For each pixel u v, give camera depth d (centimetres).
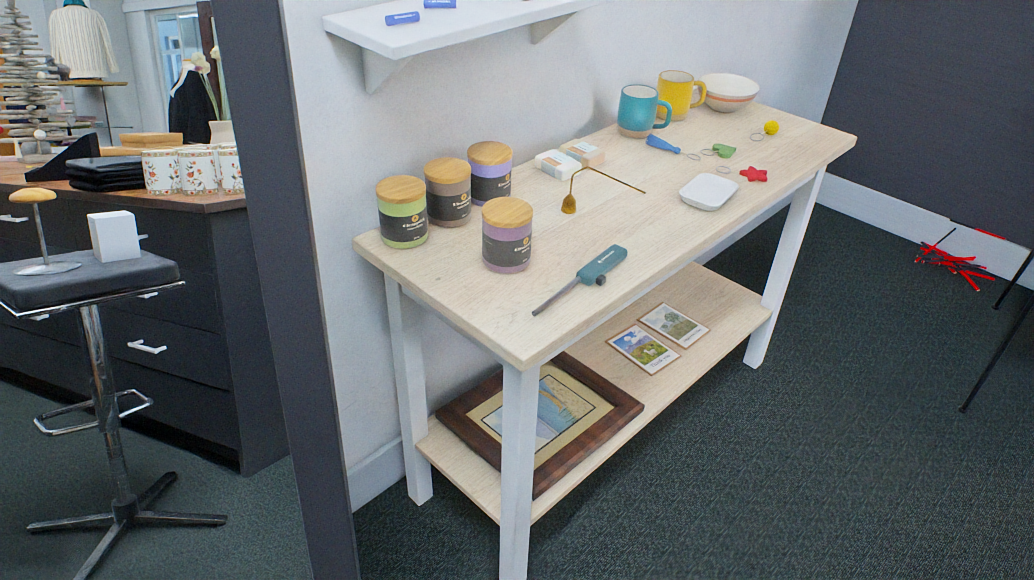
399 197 111.7
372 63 107.4
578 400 158.4
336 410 64.0
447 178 117.3
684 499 165.6
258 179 52.8
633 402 156.8
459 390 171.0
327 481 66.2
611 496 165.4
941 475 174.2
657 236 123.9
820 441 181.6
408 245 117.0
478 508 161.4
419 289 109.9
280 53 49.1
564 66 144.7
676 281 198.4
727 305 190.5
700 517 161.8
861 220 272.3
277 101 50.5
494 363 177.0
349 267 126.6
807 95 247.1
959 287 239.0
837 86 258.8
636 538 156.7
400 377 138.0
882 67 245.2
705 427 183.9
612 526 159.0
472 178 126.7
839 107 261.5
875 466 175.7
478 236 121.7
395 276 113.8
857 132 260.7
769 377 199.9
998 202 237.0
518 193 134.2
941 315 226.1
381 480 161.4
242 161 52.0
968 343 215.4
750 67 205.6
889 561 154.6
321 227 118.0
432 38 95.7
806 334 215.8
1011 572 153.6
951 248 252.6
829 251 253.8
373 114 115.2
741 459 175.8
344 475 66.9
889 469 175.1
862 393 196.2
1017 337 218.7
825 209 278.1
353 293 130.3
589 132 161.7
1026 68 216.1
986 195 238.8
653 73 169.9
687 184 135.5
